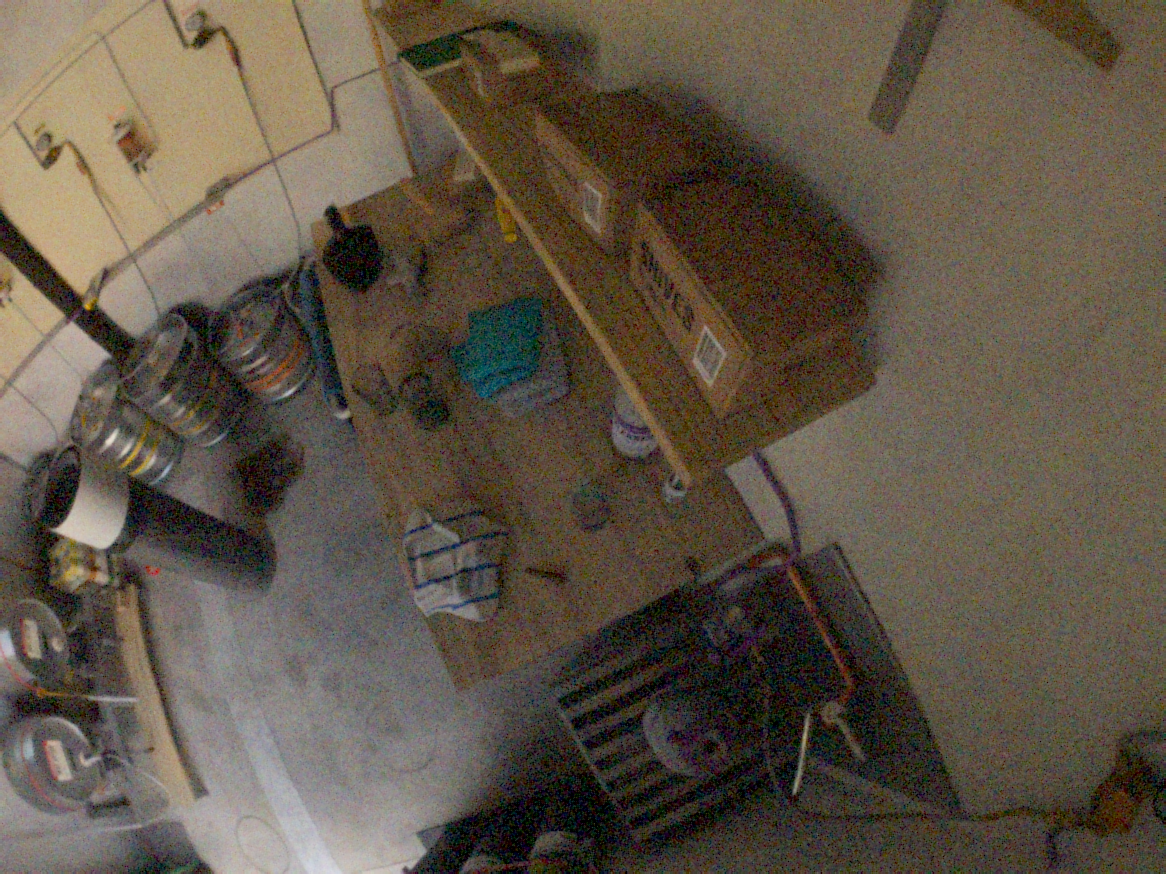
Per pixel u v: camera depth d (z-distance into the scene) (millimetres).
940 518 386
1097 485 208
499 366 819
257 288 1610
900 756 568
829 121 292
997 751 361
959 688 417
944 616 418
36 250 762
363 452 839
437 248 1012
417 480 822
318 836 1249
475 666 717
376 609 1581
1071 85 106
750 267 294
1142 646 175
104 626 1459
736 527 797
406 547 746
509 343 840
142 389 1357
